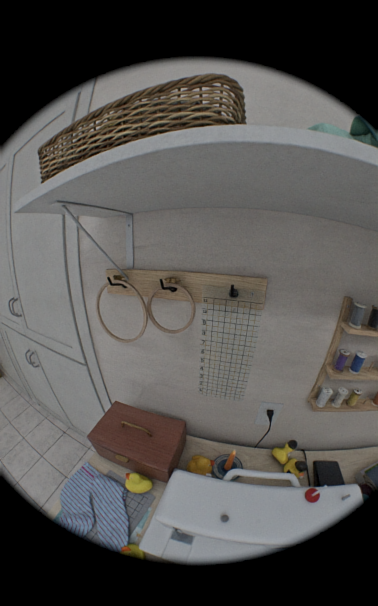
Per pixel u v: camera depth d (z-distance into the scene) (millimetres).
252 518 152
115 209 335
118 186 197
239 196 252
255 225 342
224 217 353
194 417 583
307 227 311
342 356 328
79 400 802
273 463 449
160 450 406
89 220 440
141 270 429
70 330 591
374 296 303
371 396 374
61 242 472
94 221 437
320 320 364
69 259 494
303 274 346
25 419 1057
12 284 668
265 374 449
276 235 336
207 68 206
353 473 328
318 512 137
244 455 493
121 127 126
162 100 105
